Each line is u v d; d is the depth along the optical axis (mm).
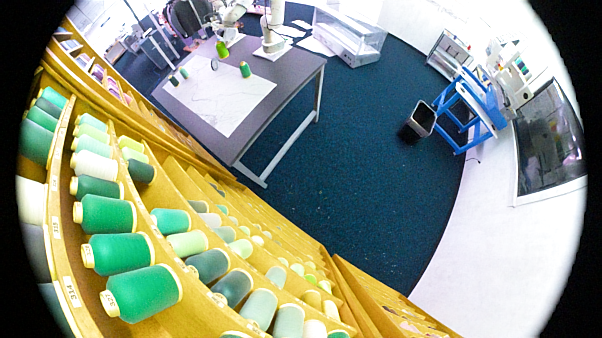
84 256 53
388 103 1754
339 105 1744
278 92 850
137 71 2324
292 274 447
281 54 924
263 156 1619
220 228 416
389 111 1726
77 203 67
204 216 407
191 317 138
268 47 869
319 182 1548
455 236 1120
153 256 154
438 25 1306
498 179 812
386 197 1499
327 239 1427
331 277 673
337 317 332
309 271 594
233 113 826
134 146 336
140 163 300
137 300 75
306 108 1739
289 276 445
